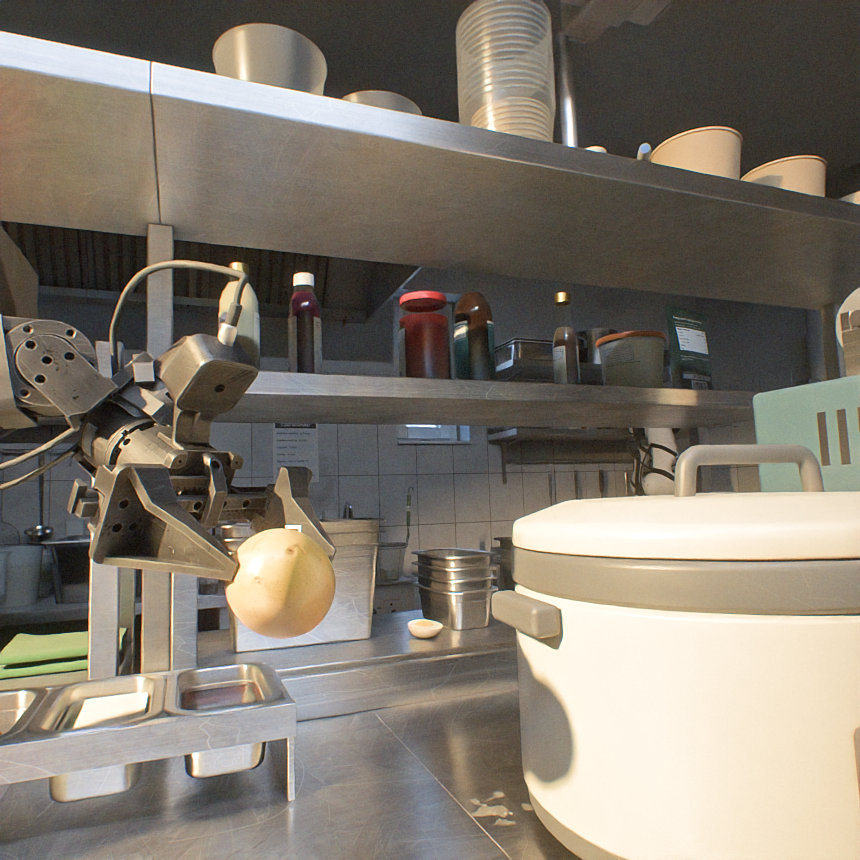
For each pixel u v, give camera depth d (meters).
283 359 2.974
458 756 0.680
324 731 0.767
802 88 2.263
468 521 3.222
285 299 2.893
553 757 0.480
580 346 3.361
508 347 3.185
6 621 1.868
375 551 0.996
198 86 0.546
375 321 3.160
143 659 0.719
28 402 0.420
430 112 2.333
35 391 0.423
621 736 0.428
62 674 0.841
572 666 0.462
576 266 0.967
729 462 0.512
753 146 2.636
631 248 0.902
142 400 0.452
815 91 2.282
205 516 0.412
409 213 0.769
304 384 0.884
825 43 2.036
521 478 3.359
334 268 2.894
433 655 0.910
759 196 0.782
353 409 1.039
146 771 0.667
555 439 3.364
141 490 0.350
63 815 0.577
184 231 0.799
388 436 3.116
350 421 1.194
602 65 2.107
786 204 0.798
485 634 1.002
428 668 0.872
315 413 1.071
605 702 0.438
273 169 0.658
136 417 0.450
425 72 2.113
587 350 3.330
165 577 0.736
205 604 2.068
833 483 0.688
